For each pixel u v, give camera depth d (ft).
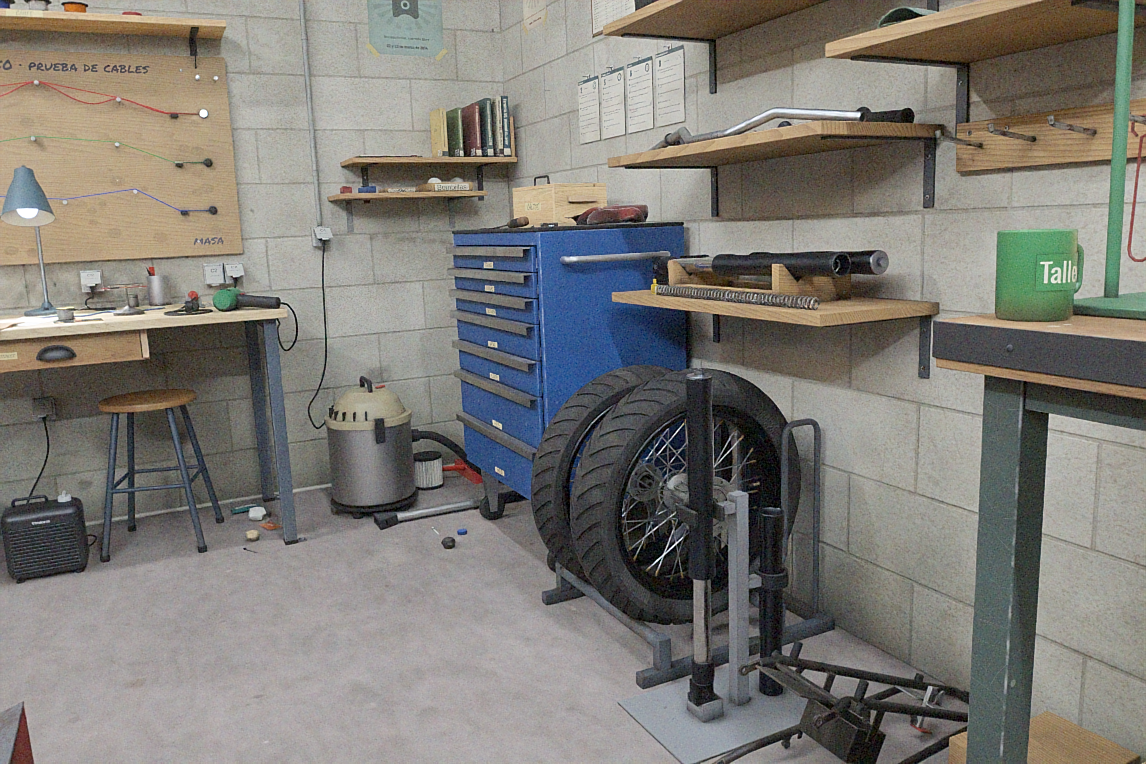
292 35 10.562
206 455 10.768
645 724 5.721
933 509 6.004
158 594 8.178
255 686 6.427
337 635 7.212
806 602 7.334
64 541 8.635
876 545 6.531
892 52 4.916
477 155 11.231
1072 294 3.020
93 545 9.579
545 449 6.899
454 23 11.435
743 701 5.909
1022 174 5.120
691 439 5.455
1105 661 4.977
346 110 10.969
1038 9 3.957
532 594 7.886
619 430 6.135
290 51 10.577
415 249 11.610
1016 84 5.087
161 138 10.004
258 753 5.580
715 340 8.055
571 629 7.168
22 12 8.761
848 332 6.553
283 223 10.812
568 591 7.716
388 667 6.647
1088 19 4.194
